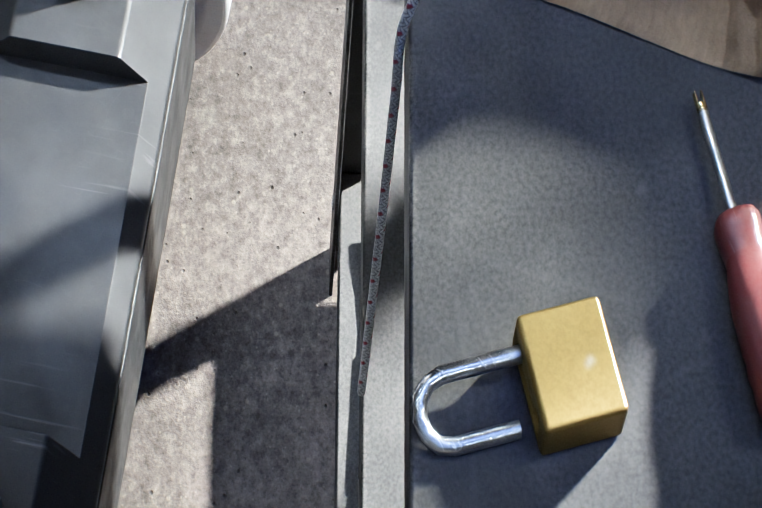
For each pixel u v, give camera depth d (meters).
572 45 0.931
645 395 0.869
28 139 1.633
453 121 0.913
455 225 0.894
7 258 1.593
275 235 1.834
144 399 1.769
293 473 1.751
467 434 0.852
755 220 0.882
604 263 0.891
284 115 1.879
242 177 1.853
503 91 0.920
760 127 0.920
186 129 1.869
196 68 1.893
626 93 0.923
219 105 1.880
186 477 1.745
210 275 1.816
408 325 0.879
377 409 1.263
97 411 1.557
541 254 0.891
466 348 0.873
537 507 0.848
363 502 1.240
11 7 1.656
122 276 1.599
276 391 1.778
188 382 1.777
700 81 0.928
